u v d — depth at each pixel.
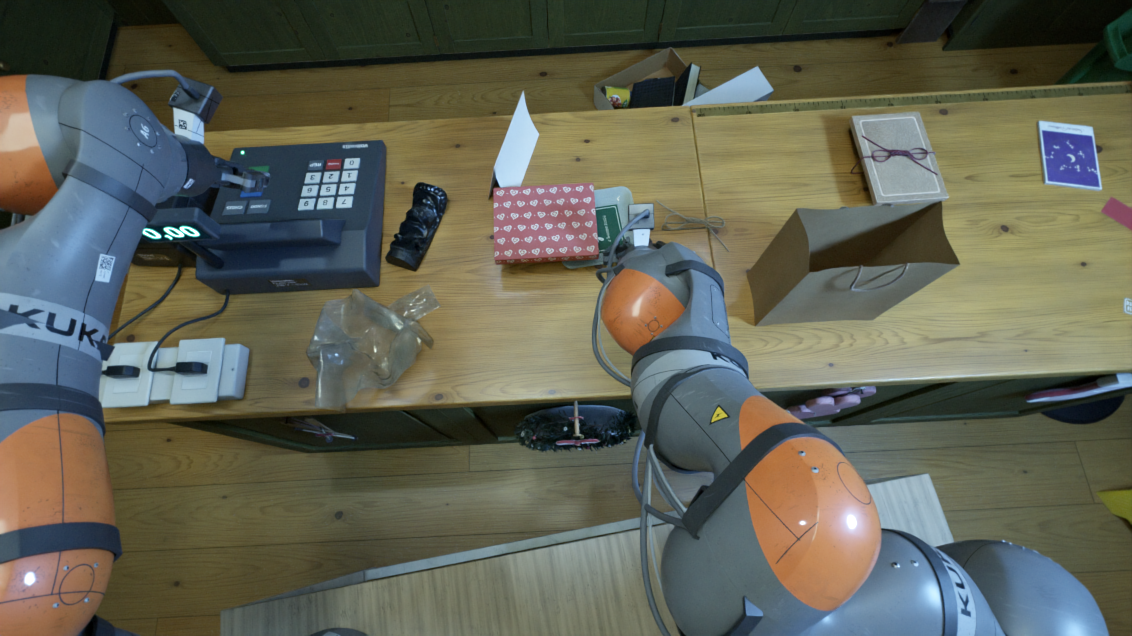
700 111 1.206
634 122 1.203
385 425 1.379
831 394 1.169
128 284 1.113
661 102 2.169
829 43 2.394
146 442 1.938
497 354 1.052
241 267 1.022
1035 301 1.060
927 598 0.529
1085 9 2.189
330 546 1.821
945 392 1.281
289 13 2.079
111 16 2.385
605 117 1.208
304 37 2.185
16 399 0.422
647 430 0.637
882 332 1.048
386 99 2.357
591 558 1.049
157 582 1.799
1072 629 0.606
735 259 1.100
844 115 1.196
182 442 1.935
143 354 1.021
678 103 2.157
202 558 1.818
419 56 2.381
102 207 0.501
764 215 1.128
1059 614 0.614
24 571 0.380
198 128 0.705
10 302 0.446
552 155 1.182
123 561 1.821
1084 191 1.128
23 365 0.438
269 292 1.096
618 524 1.694
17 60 1.960
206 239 0.908
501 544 1.685
